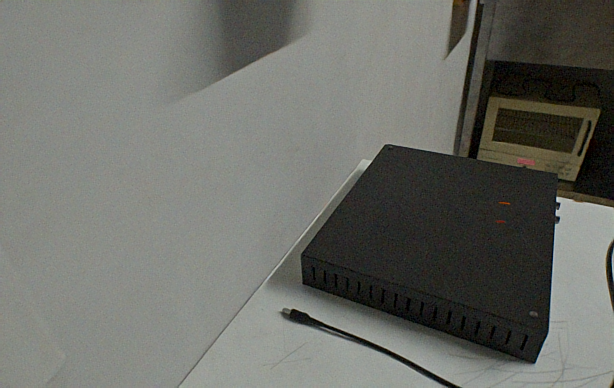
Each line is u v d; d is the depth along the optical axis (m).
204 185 0.325
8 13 0.180
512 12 1.337
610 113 1.821
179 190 0.300
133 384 0.303
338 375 0.352
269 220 0.432
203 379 0.355
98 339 0.265
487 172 0.524
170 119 0.277
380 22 0.596
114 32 0.226
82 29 0.210
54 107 0.206
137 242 0.276
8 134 0.190
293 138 0.439
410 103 0.866
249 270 0.418
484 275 0.379
